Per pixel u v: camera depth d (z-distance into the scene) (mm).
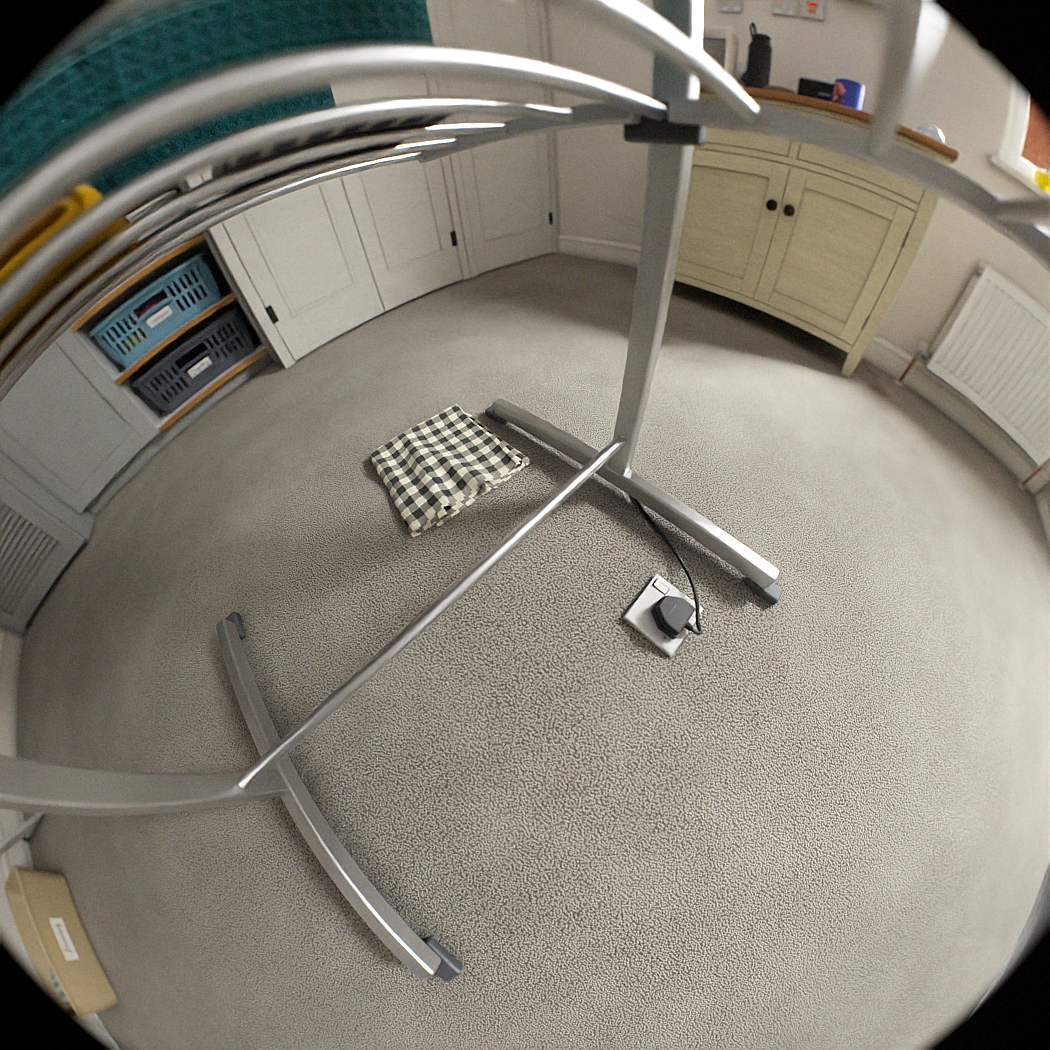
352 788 313
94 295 111
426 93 592
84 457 594
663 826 267
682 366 749
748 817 251
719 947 159
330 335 1069
